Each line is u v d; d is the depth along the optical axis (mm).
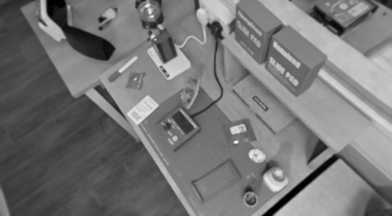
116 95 926
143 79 942
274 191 712
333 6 946
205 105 868
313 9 998
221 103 864
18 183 1656
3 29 2243
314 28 610
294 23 622
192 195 753
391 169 628
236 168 770
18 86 1975
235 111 846
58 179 1635
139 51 997
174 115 839
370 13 934
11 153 1749
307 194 747
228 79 878
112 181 1588
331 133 568
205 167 781
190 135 805
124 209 1512
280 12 641
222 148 799
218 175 762
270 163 765
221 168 769
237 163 775
